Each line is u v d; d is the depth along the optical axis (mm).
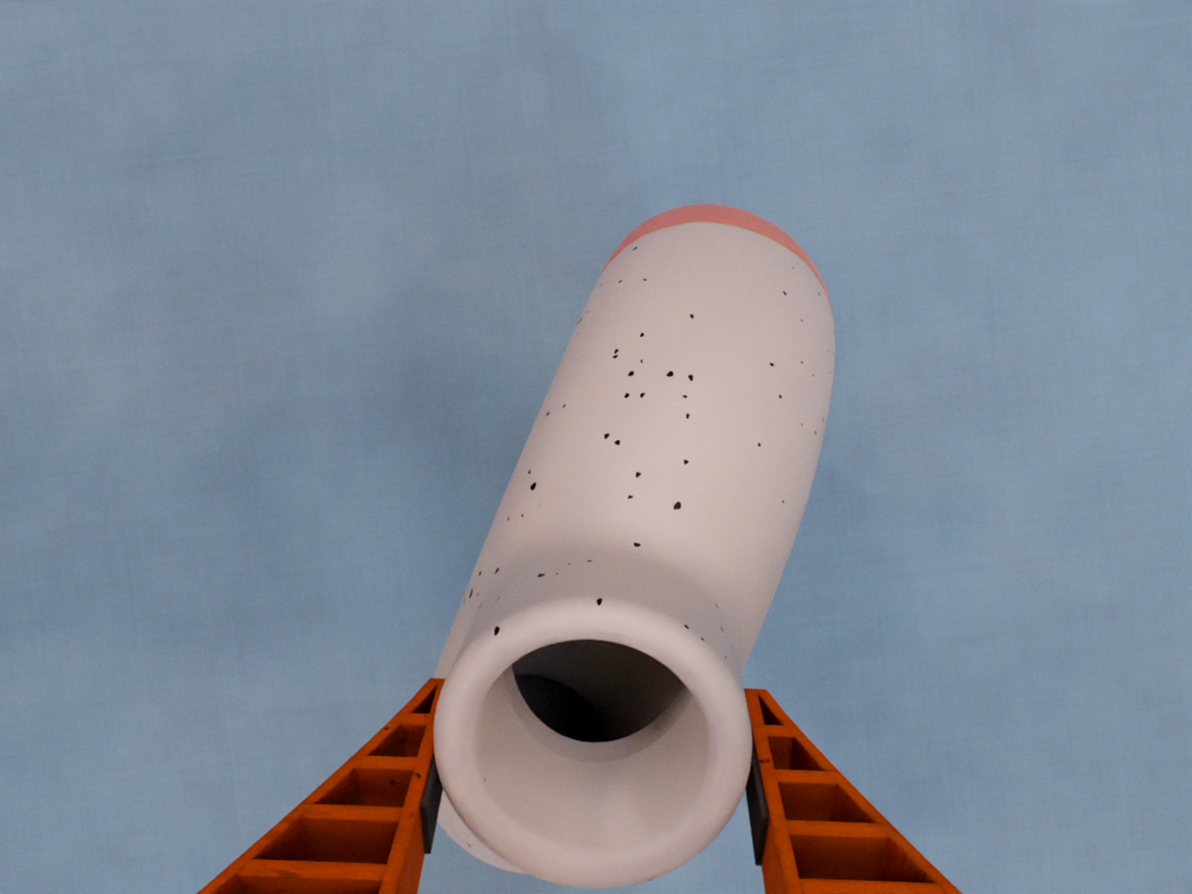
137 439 404
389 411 403
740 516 162
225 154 401
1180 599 405
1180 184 402
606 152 402
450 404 403
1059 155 402
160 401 403
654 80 401
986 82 401
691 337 170
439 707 138
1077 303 403
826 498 404
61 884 407
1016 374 404
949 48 401
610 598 134
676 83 401
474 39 401
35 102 401
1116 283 403
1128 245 403
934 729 406
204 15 400
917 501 404
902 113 402
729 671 135
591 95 401
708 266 183
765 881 136
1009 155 402
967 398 404
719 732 135
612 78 401
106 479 404
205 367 403
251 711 406
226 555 404
